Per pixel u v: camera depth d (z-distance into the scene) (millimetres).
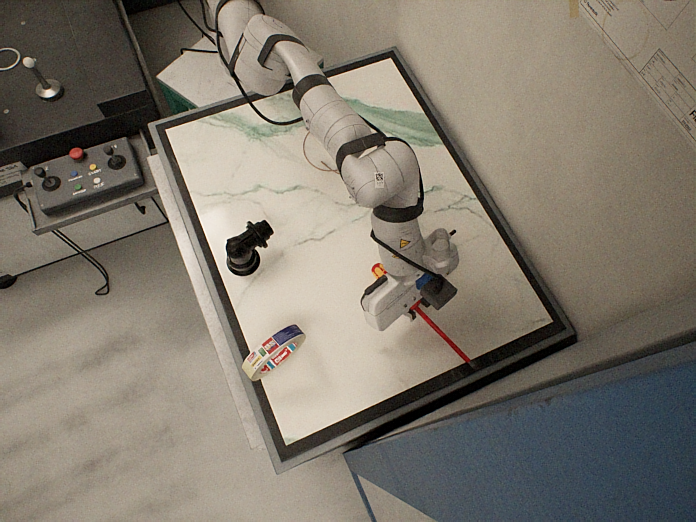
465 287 919
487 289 919
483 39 835
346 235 949
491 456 166
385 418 830
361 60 1117
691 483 77
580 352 251
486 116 914
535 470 135
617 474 96
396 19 1101
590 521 115
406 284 789
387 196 661
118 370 1815
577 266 831
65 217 1260
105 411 1760
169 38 2423
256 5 887
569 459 113
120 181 1256
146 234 2024
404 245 726
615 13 579
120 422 1748
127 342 1855
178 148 1008
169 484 1680
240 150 1012
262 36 744
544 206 853
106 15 1333
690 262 615
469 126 984
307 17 1712
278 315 884
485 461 175
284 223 953
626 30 574
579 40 645
